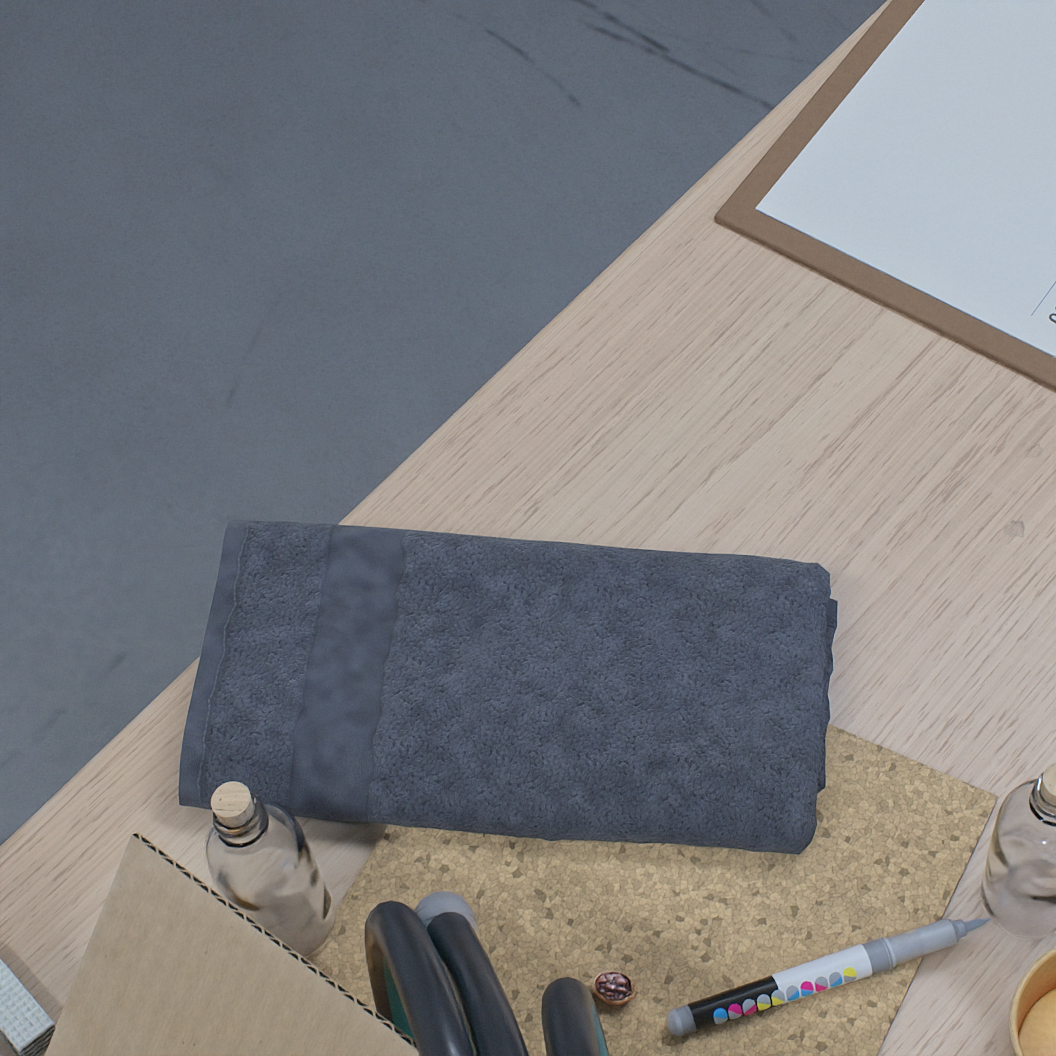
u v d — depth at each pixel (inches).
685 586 44.45
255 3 103.18
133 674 86.72
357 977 42.16
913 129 51.59
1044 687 44.96
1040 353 48.63
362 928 42.62
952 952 42.34
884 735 44.52
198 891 33.88
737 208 50.67
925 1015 41.76
